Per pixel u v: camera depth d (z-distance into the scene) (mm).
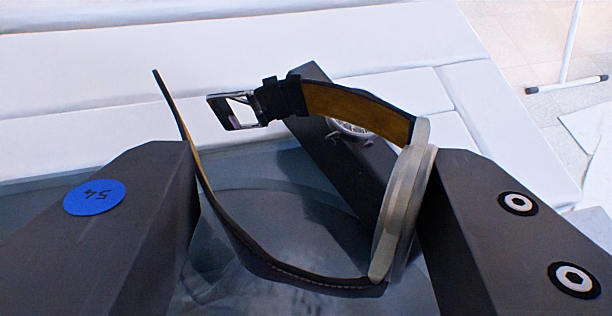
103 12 412
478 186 100
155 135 337
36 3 398
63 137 326
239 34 411
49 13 400
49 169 312
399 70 410
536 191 358
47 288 74
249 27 418
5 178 306
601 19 2029
